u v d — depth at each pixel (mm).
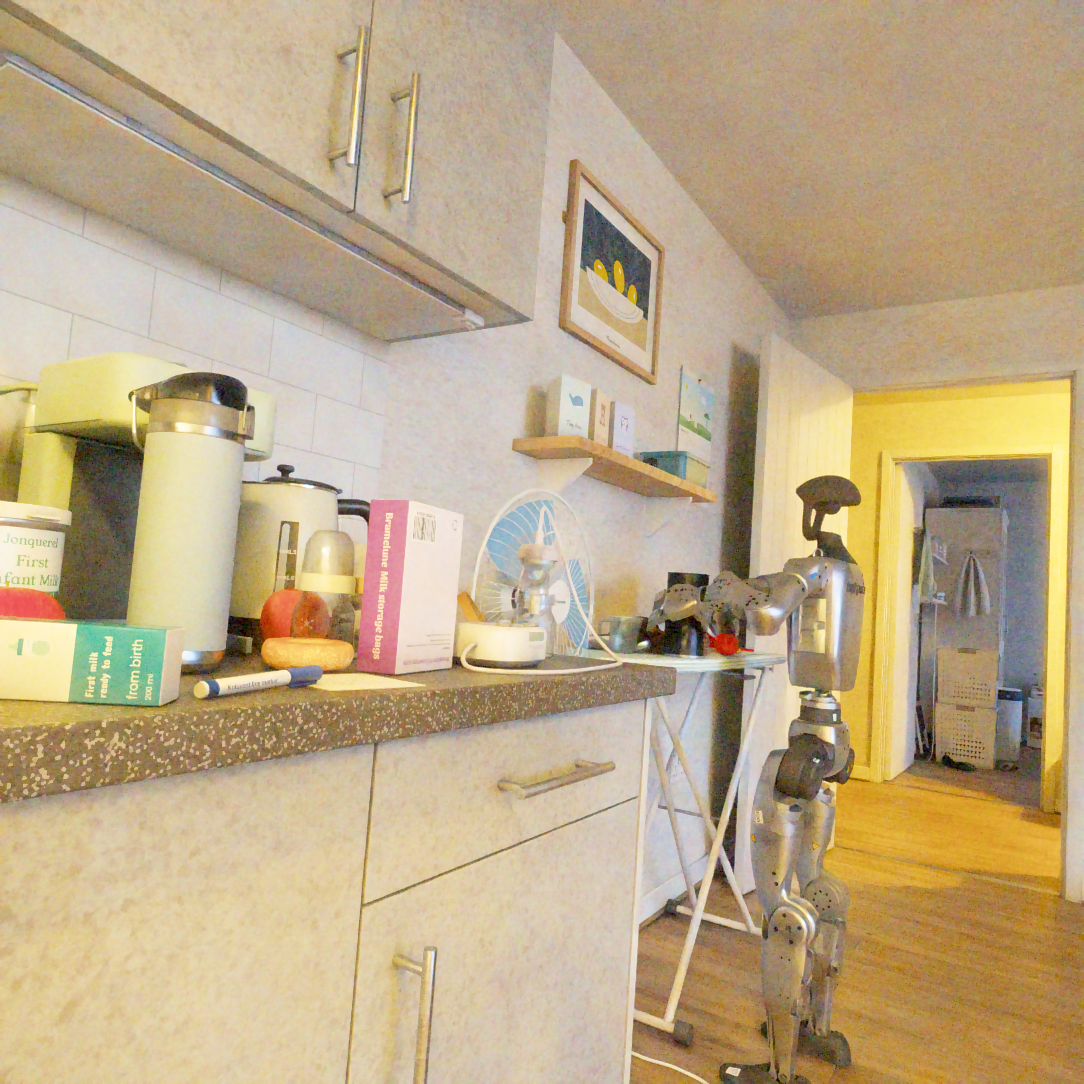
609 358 2246
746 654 2226
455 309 1262
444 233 1123
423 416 1592
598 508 2220
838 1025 1961
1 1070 435
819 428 3307
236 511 701
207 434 671
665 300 2577
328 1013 635
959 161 2414
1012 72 2014
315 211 985
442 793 751
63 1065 463
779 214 2811
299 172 906
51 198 984
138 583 659
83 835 470
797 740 1757
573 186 2035
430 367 1607
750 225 2905
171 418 665
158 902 511
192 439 665
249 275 1209
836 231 2904
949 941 2535
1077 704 3050
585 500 2157
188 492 662
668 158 2509
